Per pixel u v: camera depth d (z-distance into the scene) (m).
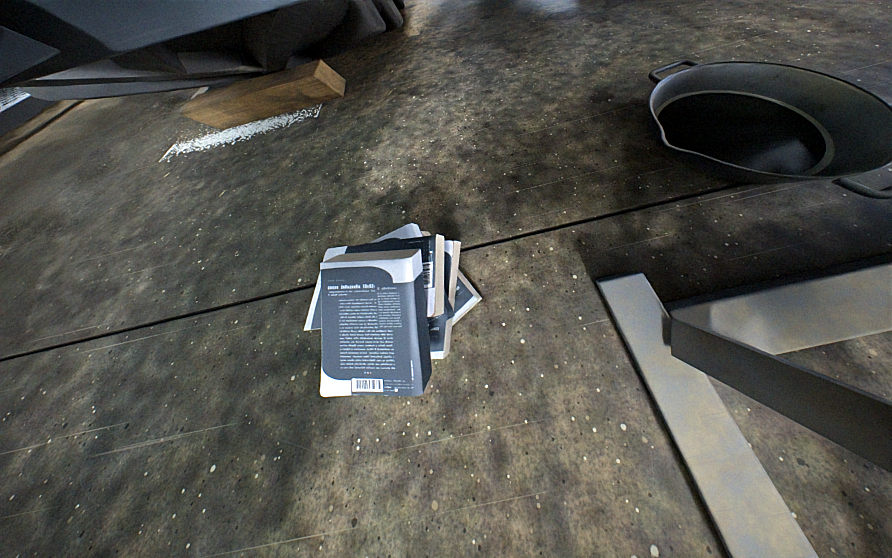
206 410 0.360
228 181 0.691
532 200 0.474
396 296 0.269
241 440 0.331
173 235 0.599
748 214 0.387
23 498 0.337
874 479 0.228
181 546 0.282
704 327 0.276
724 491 0.209
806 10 0.681
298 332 0.404
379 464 0.293
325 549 0.262
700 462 0.221
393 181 0.573
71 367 0.440
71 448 0.363
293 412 0.340
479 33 0.985
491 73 0.784
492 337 0.350
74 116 1.282
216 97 0.808
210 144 0.838
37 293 0.565
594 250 0.397
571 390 0.302
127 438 0.357
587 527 0.240
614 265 0.378
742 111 0.507
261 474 0.307
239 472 0.312
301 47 0.868
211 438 0.339
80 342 0.469
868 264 0.292
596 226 0.420
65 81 0.535
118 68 0.564
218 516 0.292
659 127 0.429
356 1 0.730
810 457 0.241
